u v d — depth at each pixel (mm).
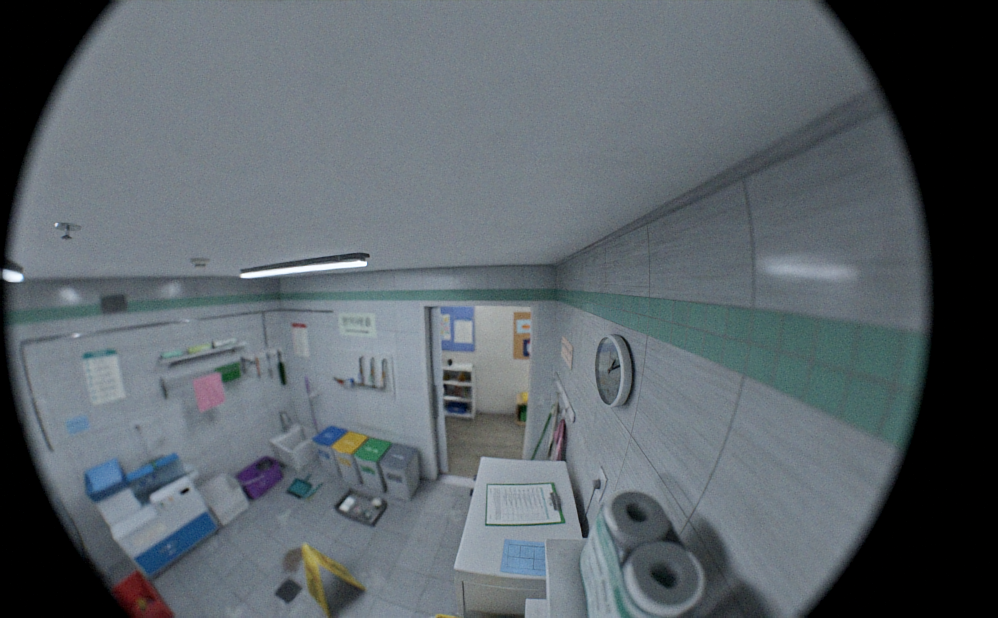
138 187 134
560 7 72
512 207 462
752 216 180
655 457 374
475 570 473
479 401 3721
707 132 143
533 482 872
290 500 1552
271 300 2349
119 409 588
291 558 958
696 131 148
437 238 776
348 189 335
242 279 1953
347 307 2242
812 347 97
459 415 3505
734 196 206
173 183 170
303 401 2514
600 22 76
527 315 3470
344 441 2094
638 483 410
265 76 97
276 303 2423
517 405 3229
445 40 102
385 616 706
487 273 1924
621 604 110
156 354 1009
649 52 86
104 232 172
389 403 2209
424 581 1024
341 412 2370
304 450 2135
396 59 115
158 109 66
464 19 87
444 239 796
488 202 434
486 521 676
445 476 2244
